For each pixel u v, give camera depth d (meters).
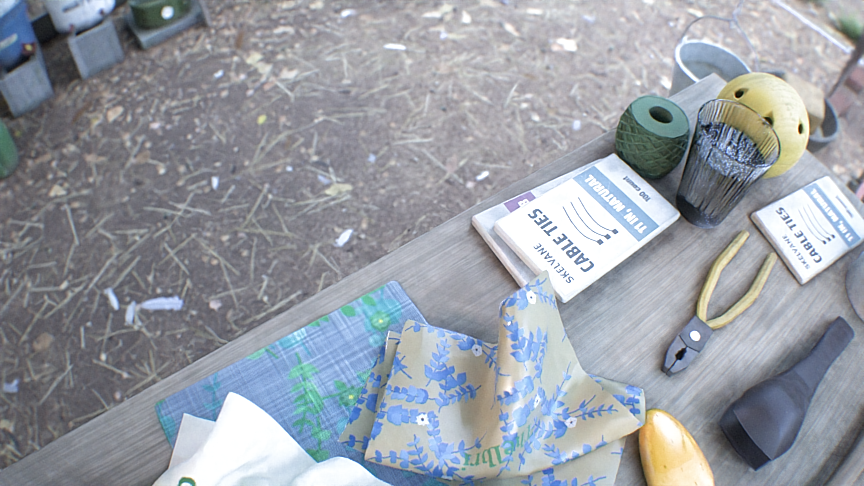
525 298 0.430
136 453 0.417
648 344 0.493
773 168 0.560
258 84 1.901
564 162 0.620
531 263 0.515
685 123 0.574
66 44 2.111
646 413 0.437
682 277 0.536
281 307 1.407
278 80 1.917
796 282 0.534
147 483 0.402
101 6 1.845
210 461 0.337
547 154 1.738
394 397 0.440
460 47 2.047
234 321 1.378
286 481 0.401
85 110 1.840
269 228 1.547
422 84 1.913
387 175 1.665
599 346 0.492
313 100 1.855
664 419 0.427
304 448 0.430
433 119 1.812
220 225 1.548
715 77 0.734
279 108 1.831
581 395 0.453
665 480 0.397
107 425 0.428
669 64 2.061
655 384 0.470
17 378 1.231
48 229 1.521
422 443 0.418
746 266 0.545
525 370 0.415
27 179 1.641
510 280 0.530
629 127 0.581
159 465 0.413
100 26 1.846
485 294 0.521
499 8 2.223
